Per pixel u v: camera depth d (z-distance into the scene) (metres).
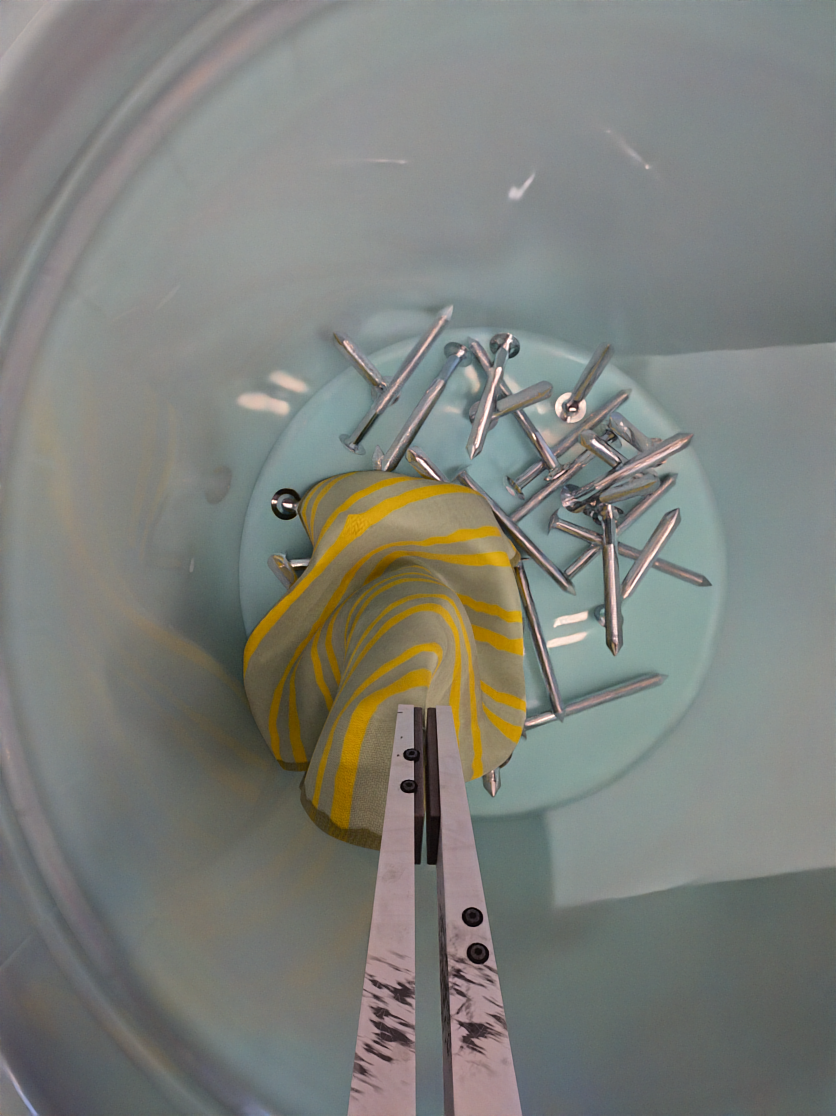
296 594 0.322
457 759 0.158
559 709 0.380
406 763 0.156
